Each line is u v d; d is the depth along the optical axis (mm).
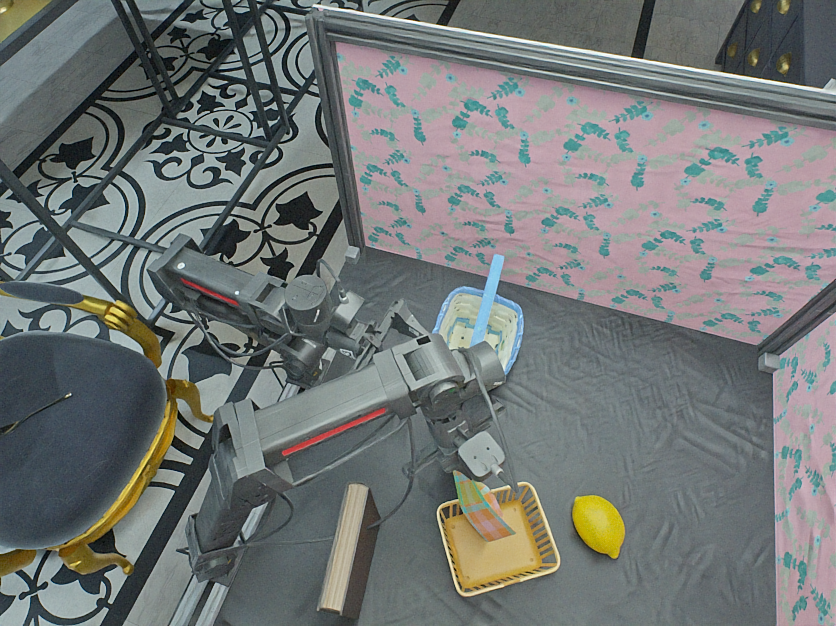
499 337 1116
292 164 2536
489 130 873
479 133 885
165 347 2043
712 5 3124
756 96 665
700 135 763
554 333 1130
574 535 925
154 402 1460
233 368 1990
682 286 1032
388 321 824
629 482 969
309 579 900
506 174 940
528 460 994
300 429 573
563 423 1029
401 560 912
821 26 1701
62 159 2589
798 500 882
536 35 3017
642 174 849
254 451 553
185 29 3129
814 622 771
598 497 907
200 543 755
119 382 1429
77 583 1630
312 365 952
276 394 1932
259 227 2340
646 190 872
